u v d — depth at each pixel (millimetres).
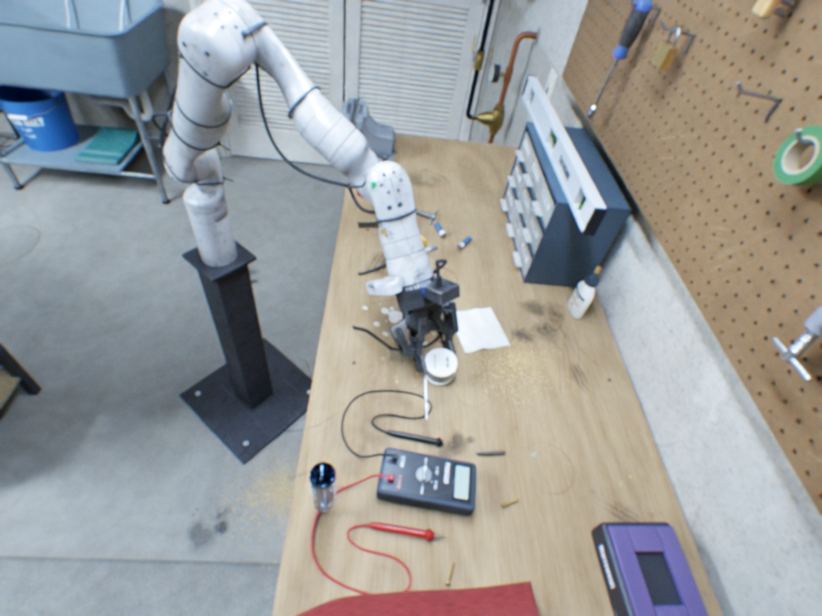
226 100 787
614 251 992
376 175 701
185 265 2178
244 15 632
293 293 2141
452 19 2327
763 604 570
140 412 1651
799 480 536
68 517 1394
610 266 1004
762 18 612
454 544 643
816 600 506
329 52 2425
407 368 840
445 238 1119
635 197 882
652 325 838
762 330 573
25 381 1582
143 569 1327
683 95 763
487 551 643
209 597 1301
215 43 608
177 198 2518
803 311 521
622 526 638
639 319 880
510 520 676
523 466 736
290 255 2316
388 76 2534
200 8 616
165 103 2622
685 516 716
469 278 1030
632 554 613
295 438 1656
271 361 1852
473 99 2597
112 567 1321
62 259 2108
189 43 619
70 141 2393
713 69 697
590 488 725
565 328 960
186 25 606
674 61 795
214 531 1417
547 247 961
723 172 660
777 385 546
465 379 839
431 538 635
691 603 581
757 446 597
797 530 534
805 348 480
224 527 1427
